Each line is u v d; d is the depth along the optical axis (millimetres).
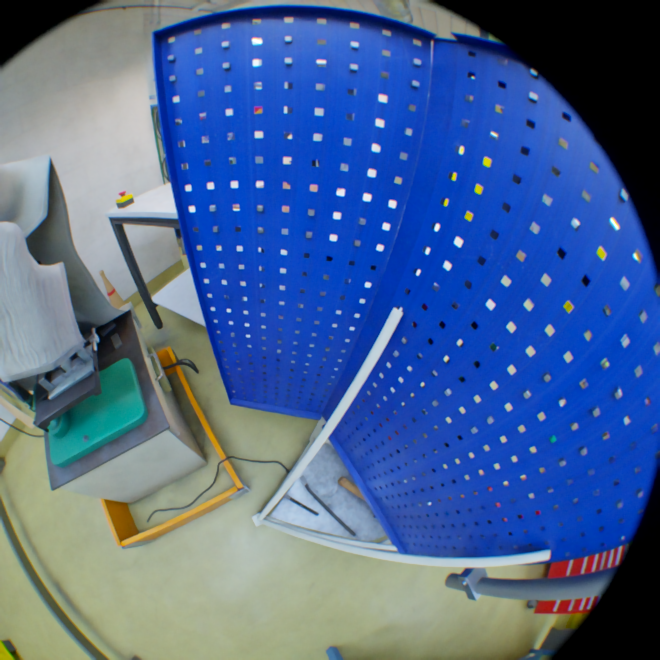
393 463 496
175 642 515
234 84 134
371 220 272
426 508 405
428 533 408
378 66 77
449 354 273
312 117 167
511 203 100
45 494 856
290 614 643
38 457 977
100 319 676
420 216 224
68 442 506
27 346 205
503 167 82
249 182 262
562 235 61
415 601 595
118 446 547
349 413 628
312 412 831
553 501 107
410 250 269
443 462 335
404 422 419
